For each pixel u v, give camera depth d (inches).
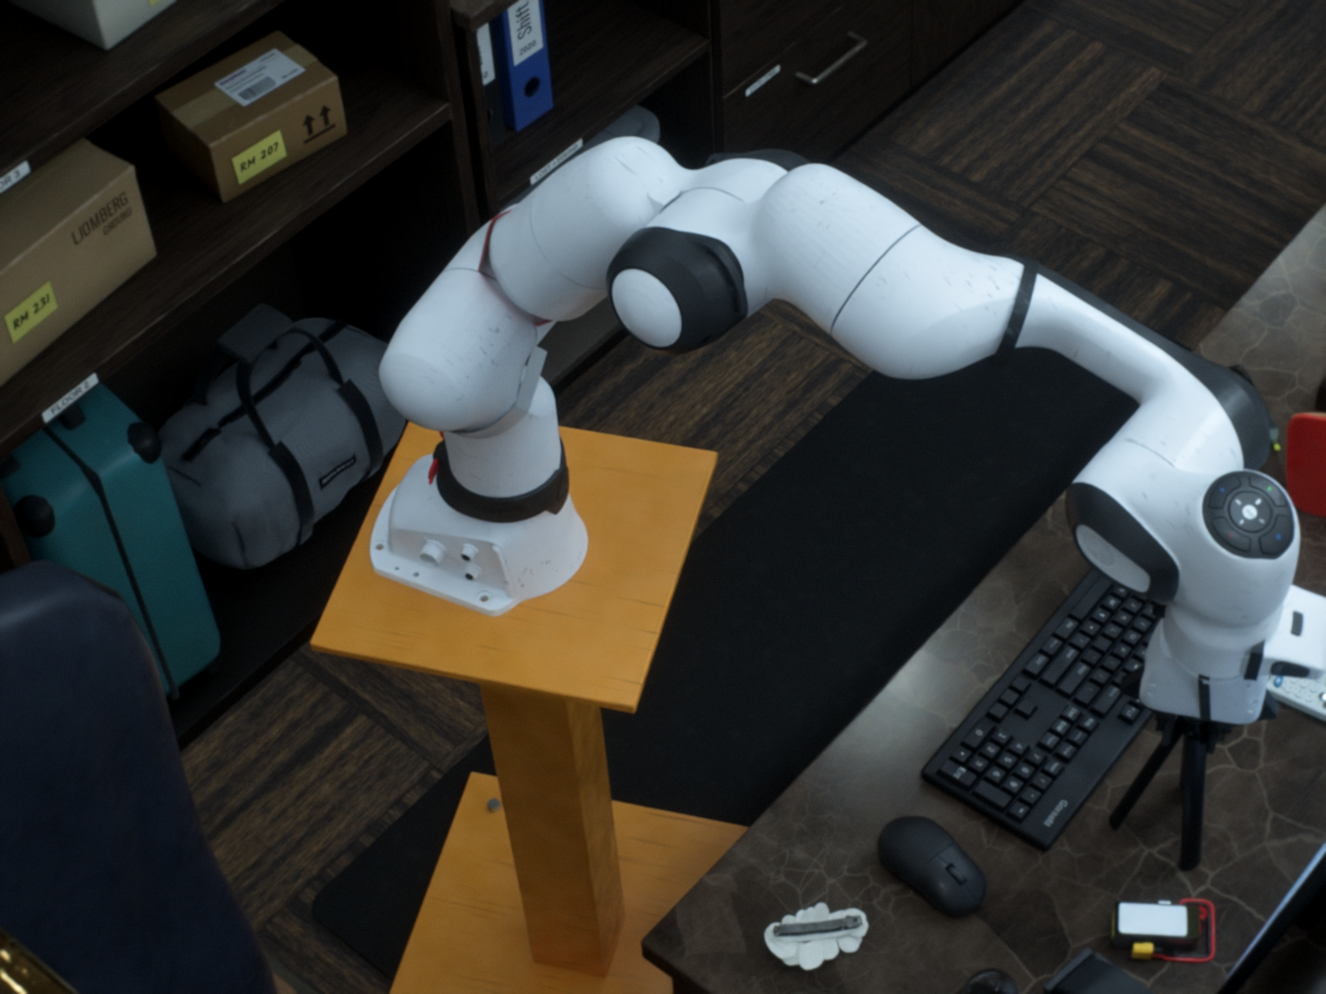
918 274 62.69
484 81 119.62
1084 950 71.34
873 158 153.53
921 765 77.95
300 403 125.54
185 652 119.20
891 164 153.04
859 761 78.18
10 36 96.50
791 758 120.28
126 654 52.88
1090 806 76.45
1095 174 151.66
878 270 62.72
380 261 128.56
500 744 96.06
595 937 107.87
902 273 62.65
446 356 74.25
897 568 128.81
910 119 156.26
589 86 126.69
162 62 94.48
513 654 84.26
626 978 111.07
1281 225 147.62
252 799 120.00
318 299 137.41
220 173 106.57
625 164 68.16
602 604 85.70
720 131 134.44
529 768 96.98
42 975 36.61
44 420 99.64
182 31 95.87
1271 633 62.50
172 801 57.76
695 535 131.39
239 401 125.87
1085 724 77.72
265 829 118.66
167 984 61.08
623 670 83.55
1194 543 59.37
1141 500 60.66
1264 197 149.58
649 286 65.07
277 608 127.17
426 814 118.75
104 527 108.85
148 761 55.79
